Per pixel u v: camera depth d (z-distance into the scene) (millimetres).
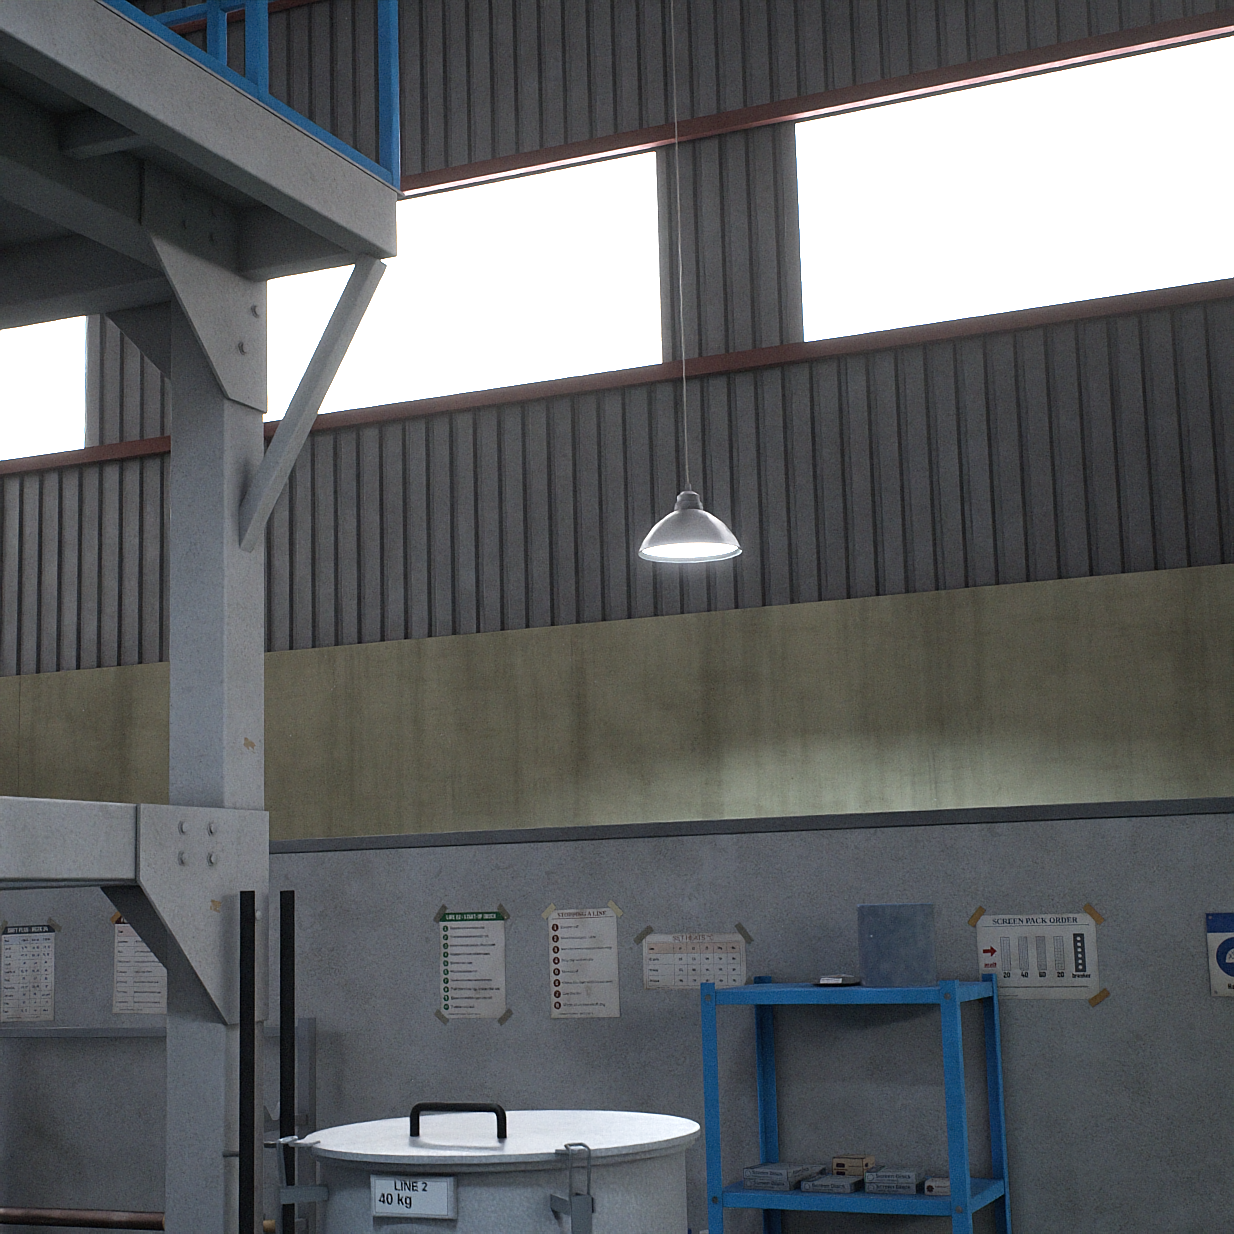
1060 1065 4914
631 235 10601
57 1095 6149
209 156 2982
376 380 11156
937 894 5092
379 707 10755
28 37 2596
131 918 3555
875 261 10009
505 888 5603
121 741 11436
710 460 10279
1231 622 8970
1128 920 4889
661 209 10555
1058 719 9235
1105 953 4902
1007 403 9645
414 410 10920
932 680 9505
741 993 4820
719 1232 4765
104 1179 6039
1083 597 9257
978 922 5039
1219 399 9249
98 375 11990
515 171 10867
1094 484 9432
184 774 3401
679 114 10580
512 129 10998
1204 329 9302
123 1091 6050
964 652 9458
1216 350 9279
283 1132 3357
